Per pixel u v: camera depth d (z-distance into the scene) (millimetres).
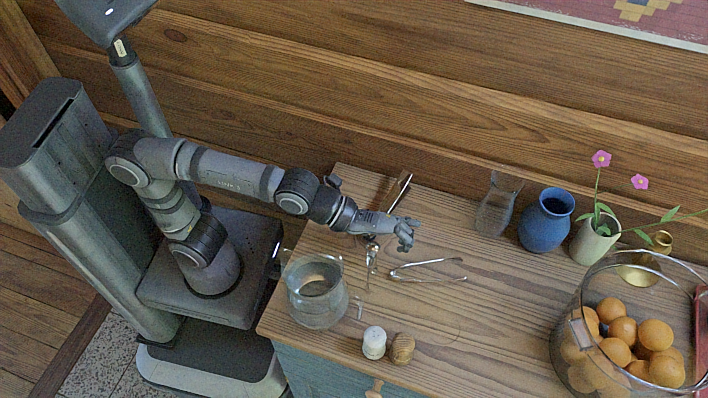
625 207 988
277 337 953
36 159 861
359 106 1021
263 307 1589
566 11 709
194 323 1561
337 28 887
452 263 1035
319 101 1050
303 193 847
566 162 946
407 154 1090
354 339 949
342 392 1170
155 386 1553
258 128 1203
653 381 820
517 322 966
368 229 886
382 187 1141
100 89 1306
